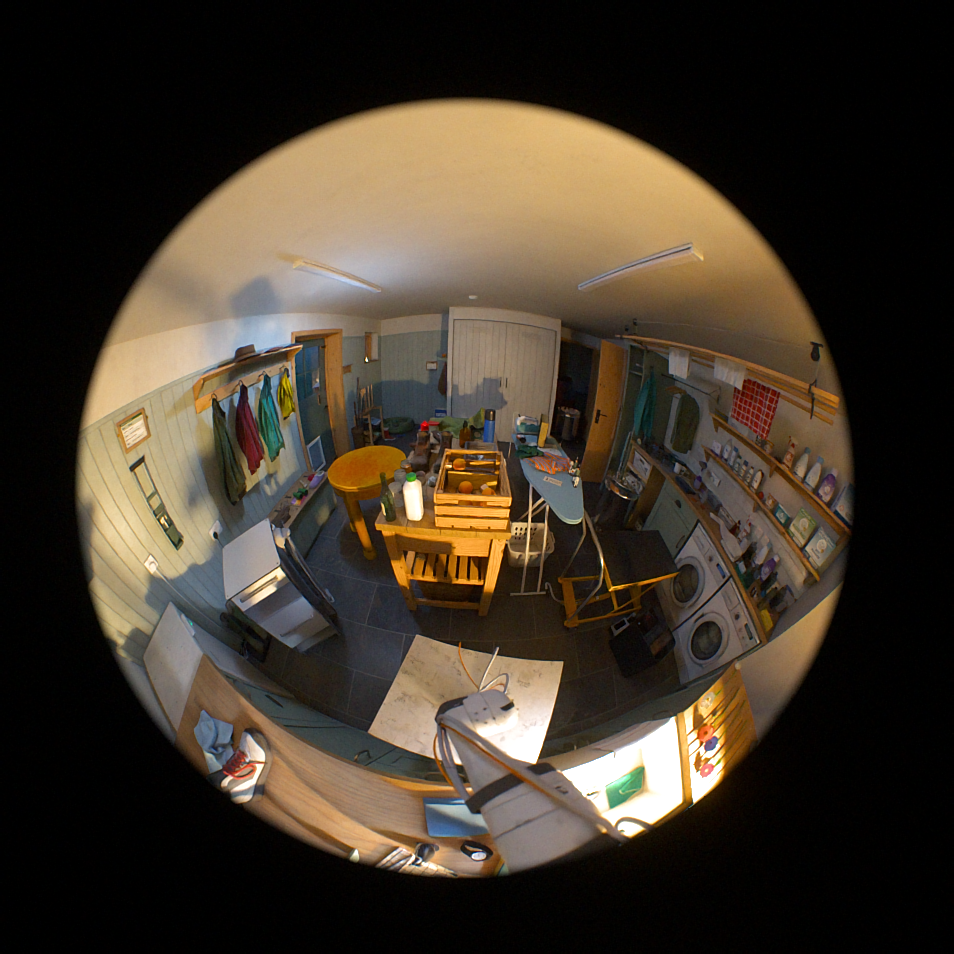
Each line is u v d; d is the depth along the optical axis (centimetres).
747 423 37.3
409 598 139.6
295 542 157.3
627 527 221.6
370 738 45.3
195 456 58.0
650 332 133.5
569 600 145.6
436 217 35.8
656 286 43.9
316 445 402.9
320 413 267.8
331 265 60.1
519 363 320.3
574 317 219.1
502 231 47.5
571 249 49.9
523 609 153.3
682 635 80.0
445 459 120.6
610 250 35.7
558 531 223.6
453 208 29.3
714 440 101.5
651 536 124.6
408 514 101.9
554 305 185.6
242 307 46.2
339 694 78.5
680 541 121.3
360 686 89.6
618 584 96.9
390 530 101.9
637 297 72.6
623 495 179.1
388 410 449.3
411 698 38.5
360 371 318.3
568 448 398.4
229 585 50.7
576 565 186.1
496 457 123.4
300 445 204.2
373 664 107.6
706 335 51.3
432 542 108.7
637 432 197.4
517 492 278.2
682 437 142.9
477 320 283.1
